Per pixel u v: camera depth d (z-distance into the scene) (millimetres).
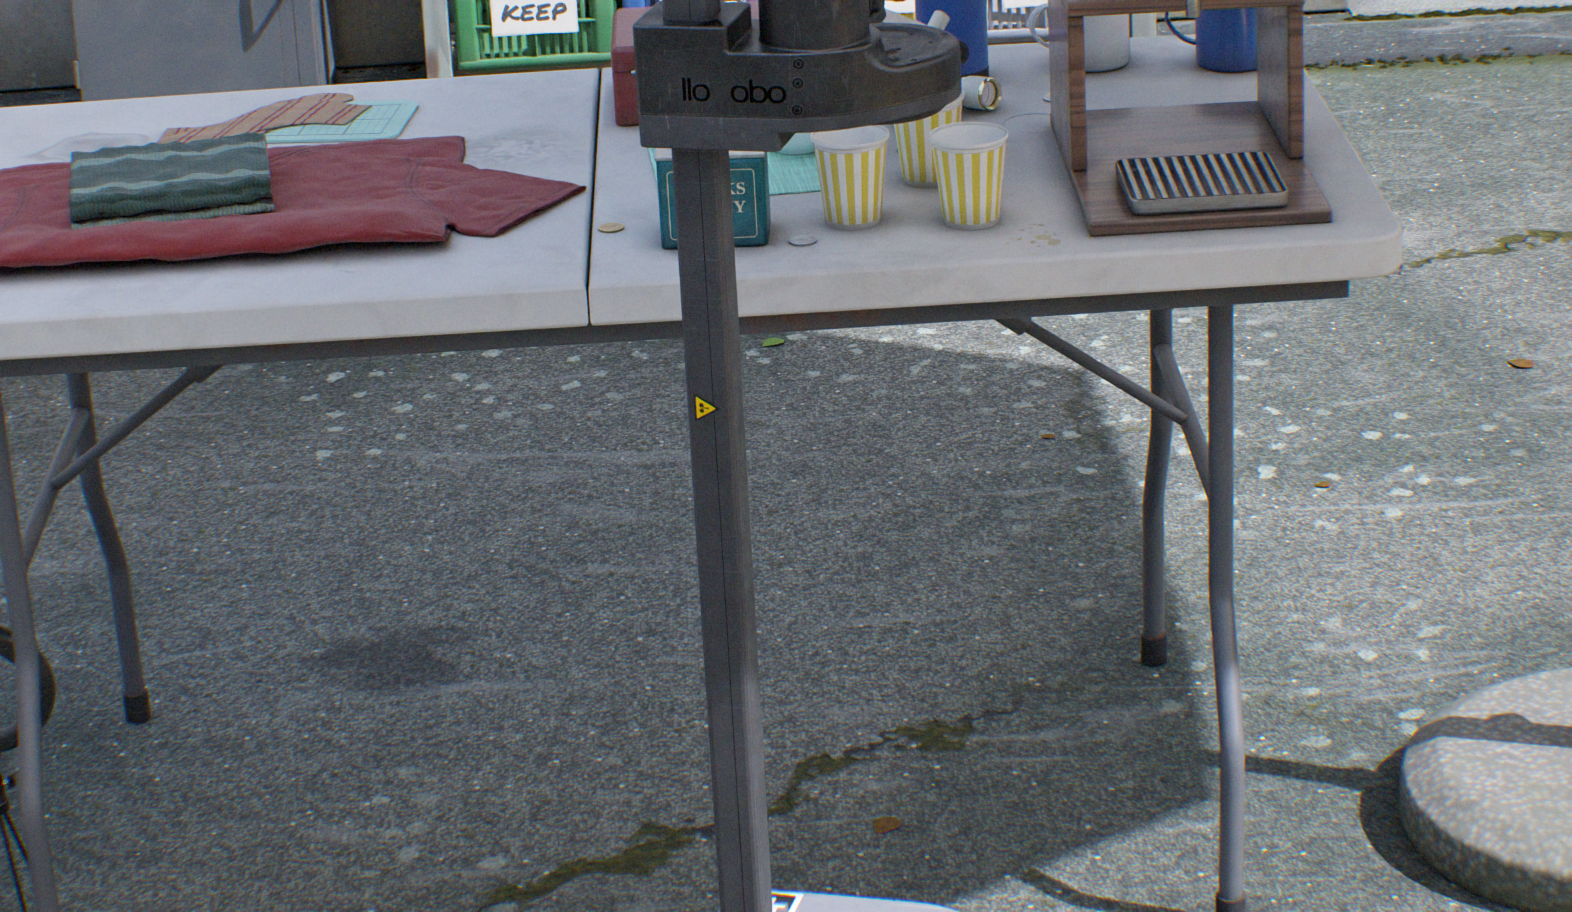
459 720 3953
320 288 3159
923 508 4455
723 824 2849
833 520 4435
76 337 3135
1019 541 4341
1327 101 6006
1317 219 3176
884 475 4563
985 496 4479
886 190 3336
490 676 4058
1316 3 6536
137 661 3957
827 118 2604
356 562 4386
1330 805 3643
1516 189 5510
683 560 4343
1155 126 3436
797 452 4653
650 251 3206
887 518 4431
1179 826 3624
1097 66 3664
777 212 3291
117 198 3295
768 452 4658
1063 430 4673
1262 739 3798
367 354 3188
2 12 6473
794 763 3813
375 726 3948
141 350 3142
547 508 4519
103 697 4047
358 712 3984
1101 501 4443
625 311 3141
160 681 4082
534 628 4177
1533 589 4111
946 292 3143
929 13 3616
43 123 3712
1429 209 5440
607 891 3564
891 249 3175
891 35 2707
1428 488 4416
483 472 4644
